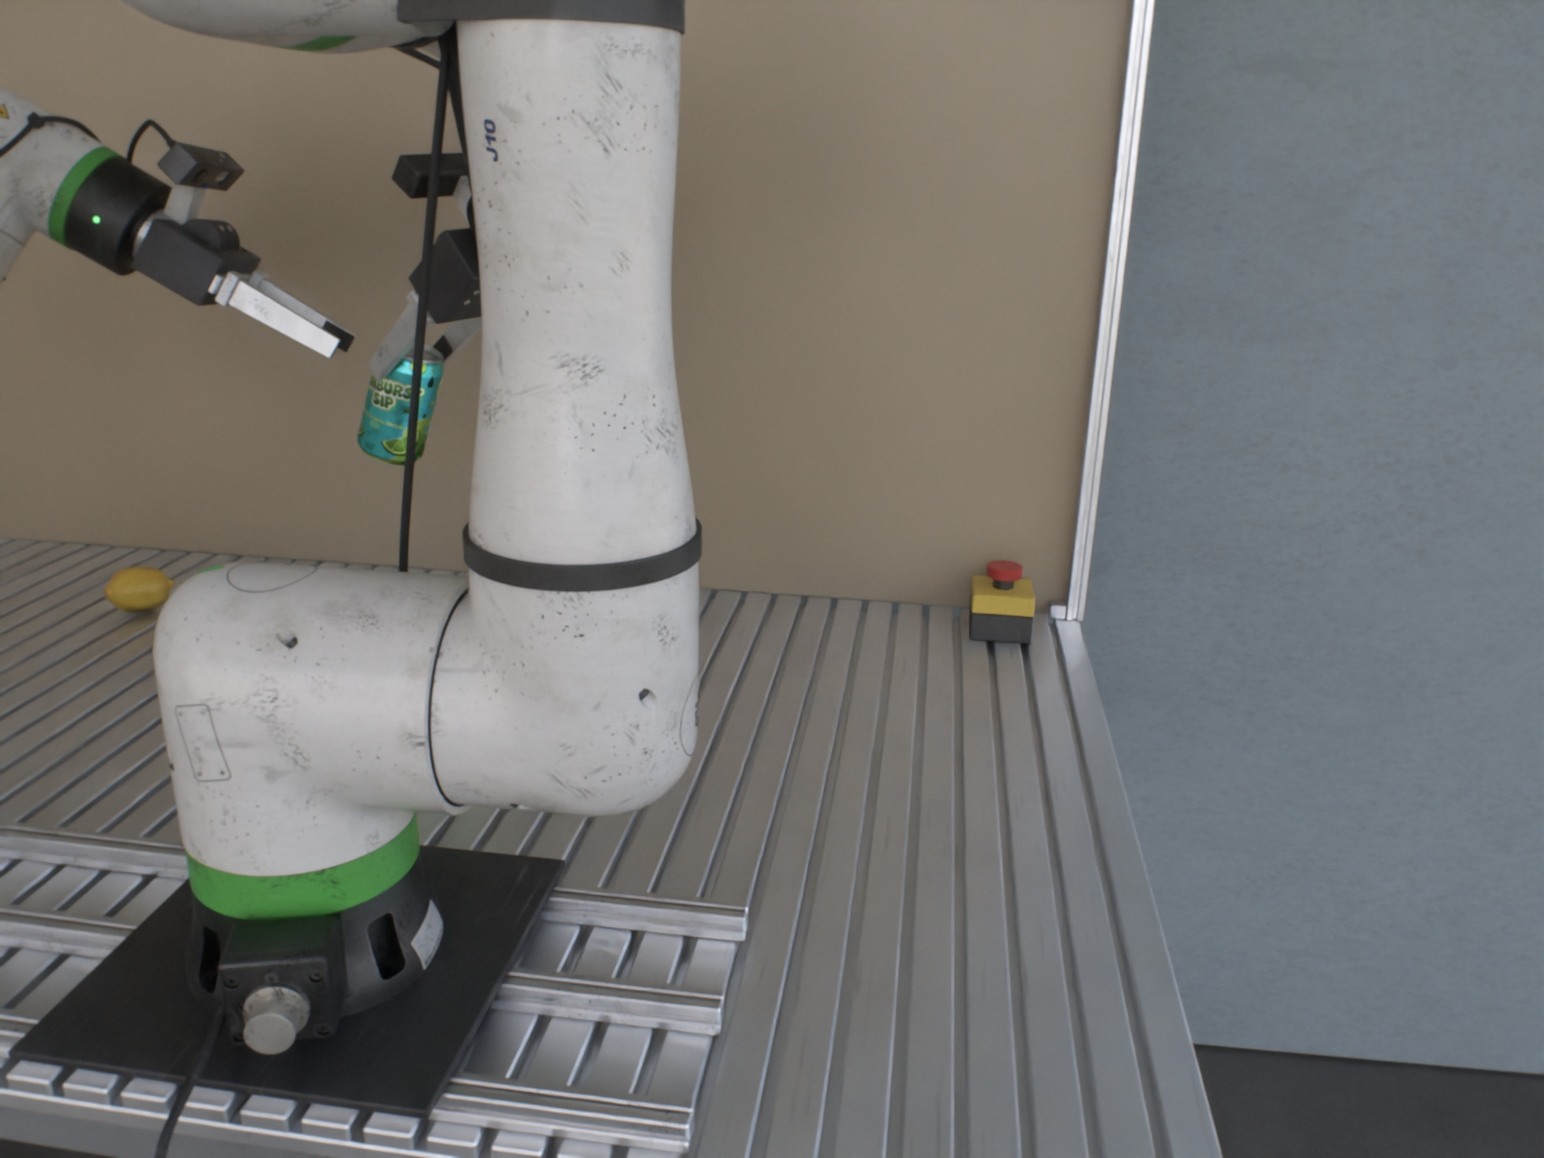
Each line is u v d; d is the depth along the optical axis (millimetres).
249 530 1555
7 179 1092
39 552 1560
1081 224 1297
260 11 552
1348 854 1765
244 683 640
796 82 1289
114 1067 661
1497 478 1563
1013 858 939
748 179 1329
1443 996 1825
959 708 1220
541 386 578
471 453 1479
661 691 640
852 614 1426
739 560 1478
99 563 1524
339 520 1533
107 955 752
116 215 1110
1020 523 1415
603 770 639
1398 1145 1724
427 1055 680
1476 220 1464
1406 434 1559
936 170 1299
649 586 615
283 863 674
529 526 595
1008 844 980
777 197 1331
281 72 1357
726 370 1402
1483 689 1658
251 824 664
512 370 583
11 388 1534
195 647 647
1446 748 1693
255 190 1406
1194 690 1711
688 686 661
